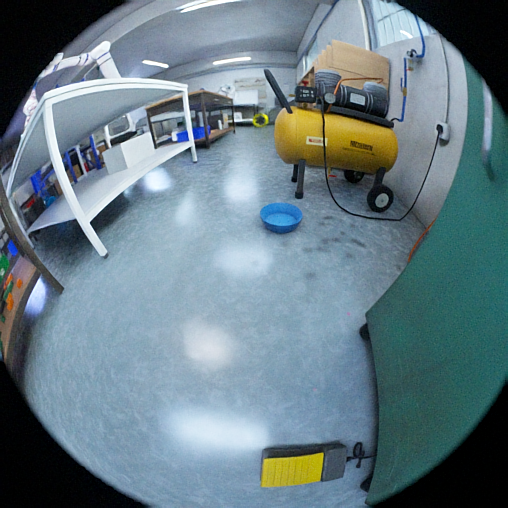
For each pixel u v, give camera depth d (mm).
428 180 589
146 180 1259
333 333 360
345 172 965
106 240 657
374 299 413
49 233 846
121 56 1203
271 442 187
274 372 305
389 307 227
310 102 531
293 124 572
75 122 438
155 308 415
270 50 3192
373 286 444
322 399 250
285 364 317
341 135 567
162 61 2622
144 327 370
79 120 459
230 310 419
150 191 1039
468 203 78
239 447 178
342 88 479
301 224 671
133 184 1245
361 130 545
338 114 555
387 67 487
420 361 123
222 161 1401
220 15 990
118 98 539
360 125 541
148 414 204
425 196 638
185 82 4222
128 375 265
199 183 1037
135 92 590
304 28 1554
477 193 62
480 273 63
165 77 3728
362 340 335
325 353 327
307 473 101
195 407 241
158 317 396
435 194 554
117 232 699
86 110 399
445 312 107
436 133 396
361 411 210
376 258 524
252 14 1068
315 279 479
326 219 695
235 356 333
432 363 101
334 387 266
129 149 798
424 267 157
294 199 823
